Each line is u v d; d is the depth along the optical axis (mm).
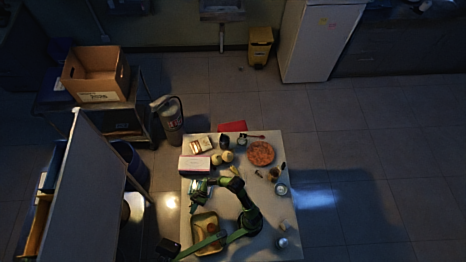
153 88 3184
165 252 1101
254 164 1950
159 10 2938
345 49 2862
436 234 2472
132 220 2195
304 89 3242
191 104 3088
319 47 2744
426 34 2759
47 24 3010
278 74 3345
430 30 2716
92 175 1313
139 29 3139
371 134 2963
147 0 2623
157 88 3186
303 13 2385
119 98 2065
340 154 2833
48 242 965
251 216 1487
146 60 3395
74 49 2024
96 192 1348
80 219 1185
